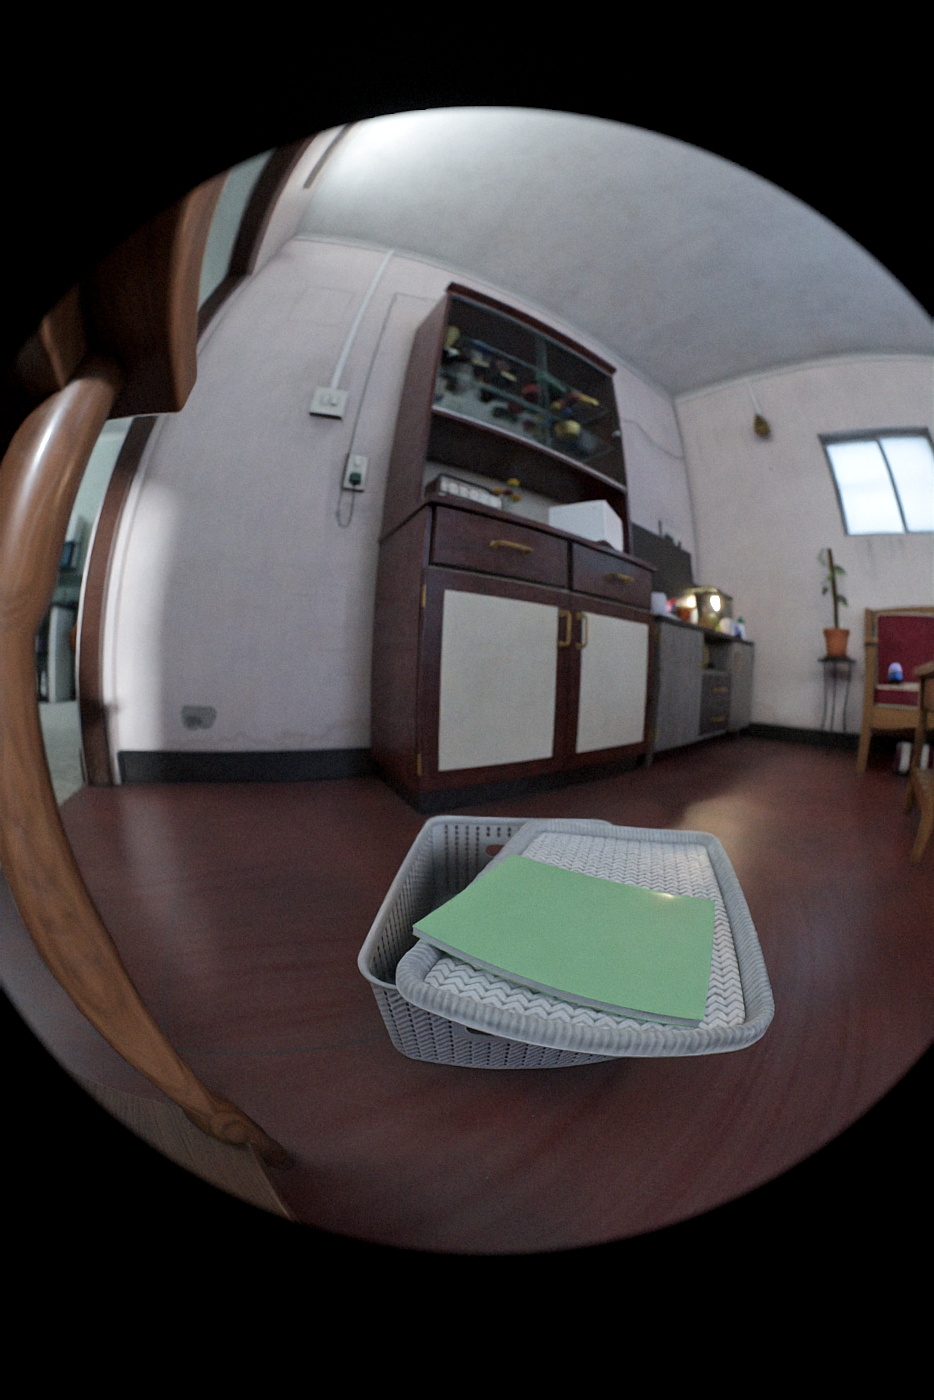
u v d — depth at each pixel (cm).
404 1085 19.2
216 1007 21.9
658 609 147.4
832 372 106.1
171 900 37.5
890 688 90.4
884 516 117.3
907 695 82.3
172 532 82.3
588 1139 12.1
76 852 34.5
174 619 86.3
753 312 103.4
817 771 116.3
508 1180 7.9
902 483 96.2
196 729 91.9
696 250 72.2
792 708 181.5
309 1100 14.4
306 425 101.6
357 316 100.7
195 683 91.5
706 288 101.2
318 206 49.1
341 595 115.9
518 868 37.0
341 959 37.6
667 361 187.1
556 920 27.9
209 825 67.1
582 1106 16.5
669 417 226.8
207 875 48.3
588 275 119.7
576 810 99.5
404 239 92.4
